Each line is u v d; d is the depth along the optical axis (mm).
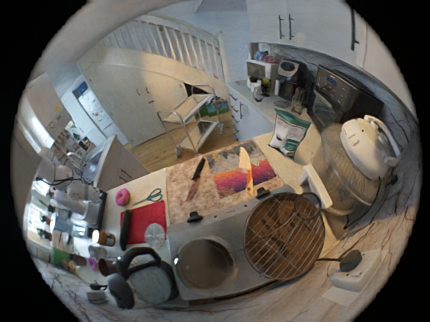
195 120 2368
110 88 1245
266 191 362
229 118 2246
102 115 1691
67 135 588
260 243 263
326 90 363
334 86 296
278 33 427
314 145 495
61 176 197
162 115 2045
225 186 463
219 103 2186
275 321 73
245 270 242
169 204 459
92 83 988
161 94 1730
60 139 510
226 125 2128
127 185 555
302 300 98
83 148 990
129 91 1454
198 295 209
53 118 329
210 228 331
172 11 952
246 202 377
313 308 56
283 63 581
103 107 1401
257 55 803
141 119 1938
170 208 448
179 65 1444
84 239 366
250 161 509
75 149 777
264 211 311
